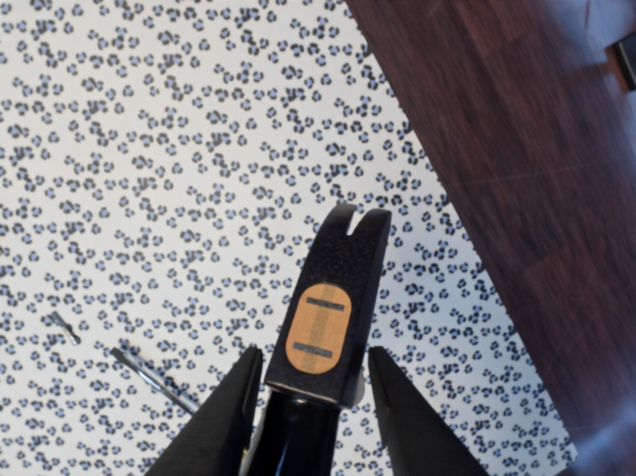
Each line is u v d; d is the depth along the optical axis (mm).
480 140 432
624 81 435
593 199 452
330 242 120
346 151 421
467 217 443
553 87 429
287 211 426
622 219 459
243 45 398
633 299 476
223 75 400
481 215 444
